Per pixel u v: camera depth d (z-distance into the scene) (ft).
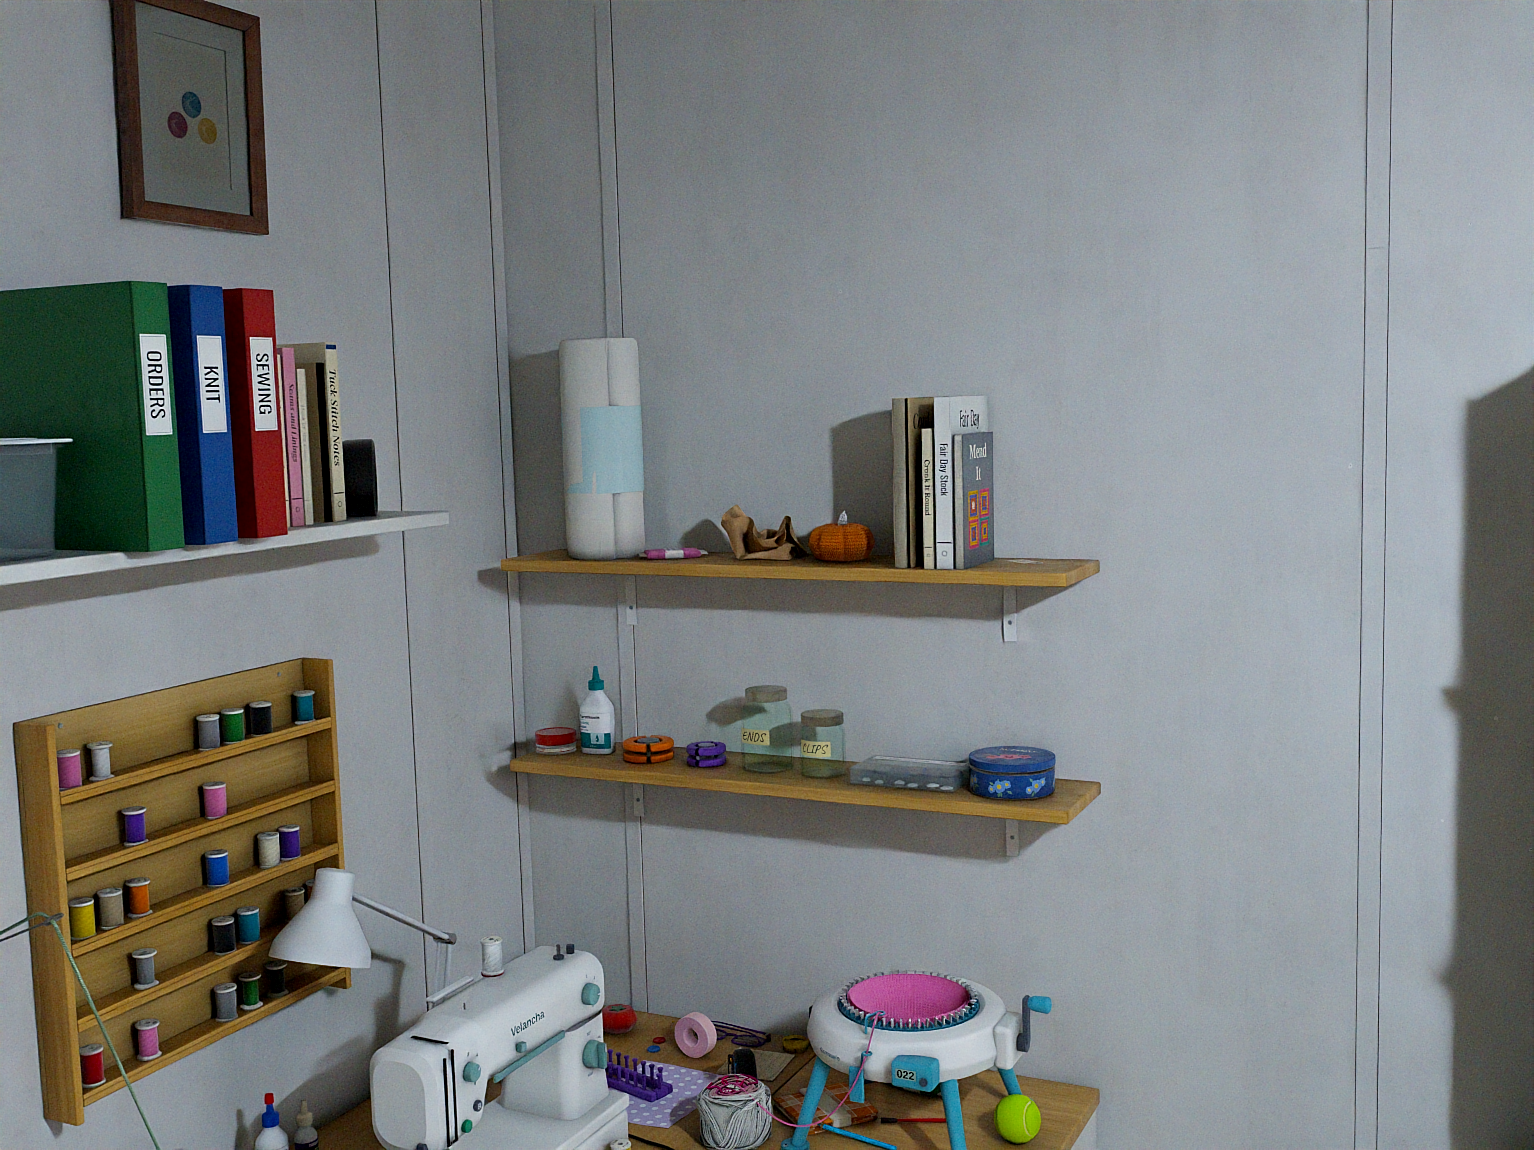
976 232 7.926
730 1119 7.446
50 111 6.402
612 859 9.298
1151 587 7.732
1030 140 7.757
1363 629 7.306
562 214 8.975
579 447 8.432
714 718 8.892
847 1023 7.388
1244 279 7.386
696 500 8.793
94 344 5.739
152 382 5.728
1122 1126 8.094
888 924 8.554
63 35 6.449
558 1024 7.105
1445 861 7.272
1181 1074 7.928
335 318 7.926
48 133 6.395
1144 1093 8.023
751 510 8.649
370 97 8.122
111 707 6.696
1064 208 7.720
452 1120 6.461
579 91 8.841
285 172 7.591
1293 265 7.284
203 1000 7.195
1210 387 7.506
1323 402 7.291
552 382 9.125
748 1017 9.005
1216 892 7.752
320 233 7.816
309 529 6.674
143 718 6.850
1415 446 7.139
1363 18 7.044
